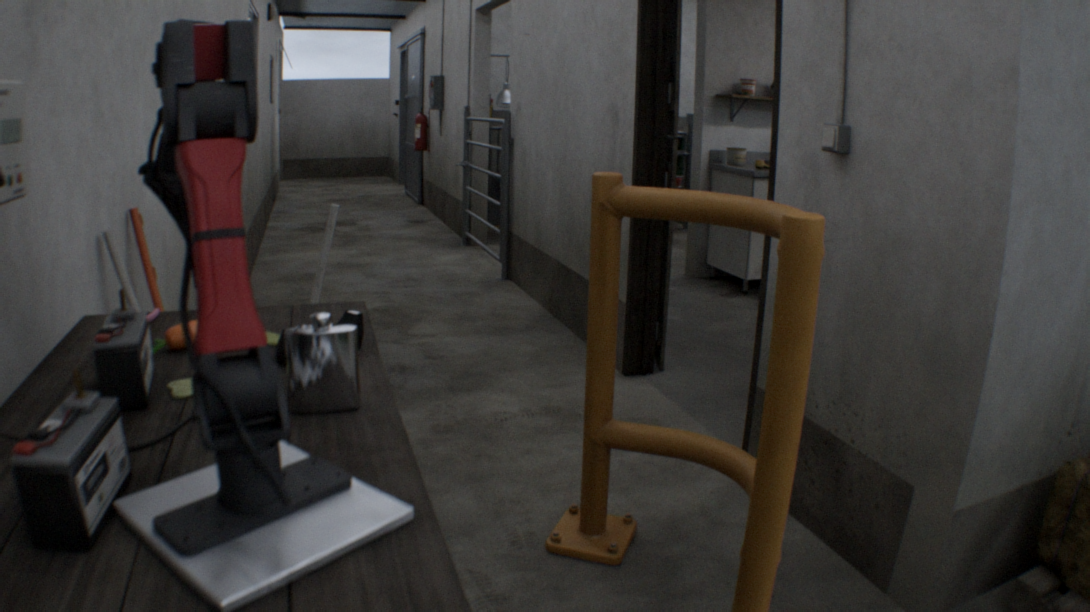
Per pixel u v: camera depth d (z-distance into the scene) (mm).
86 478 576
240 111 649
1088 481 1524
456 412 3090
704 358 3847
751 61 5444
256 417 640
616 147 3526
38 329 1022
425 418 3016
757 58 5454
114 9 1445
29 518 543
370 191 10771
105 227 1460
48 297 1079
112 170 1517
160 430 828
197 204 625
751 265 5148
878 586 1867
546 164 4550
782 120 2257
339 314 1356
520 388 3381
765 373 2432
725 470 1866
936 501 1670
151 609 505
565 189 4245
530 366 3672
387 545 637
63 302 1158
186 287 657
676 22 3255
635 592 1910
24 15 911
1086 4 1401
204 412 610
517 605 1846
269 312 1352
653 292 3507
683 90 9313
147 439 800
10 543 550
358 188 11151
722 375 3599
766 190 5047
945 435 1649
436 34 8083
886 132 1810
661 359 3597
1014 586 1788
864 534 1939
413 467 789
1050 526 1629
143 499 646
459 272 5662
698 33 5379
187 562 557
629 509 2352
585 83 3859
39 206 1040
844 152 1955
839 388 2059
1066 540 1572
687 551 2107
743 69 5439
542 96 4559
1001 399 1571
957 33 1523
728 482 2529
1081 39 1416
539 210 4729
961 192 1574
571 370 3632
